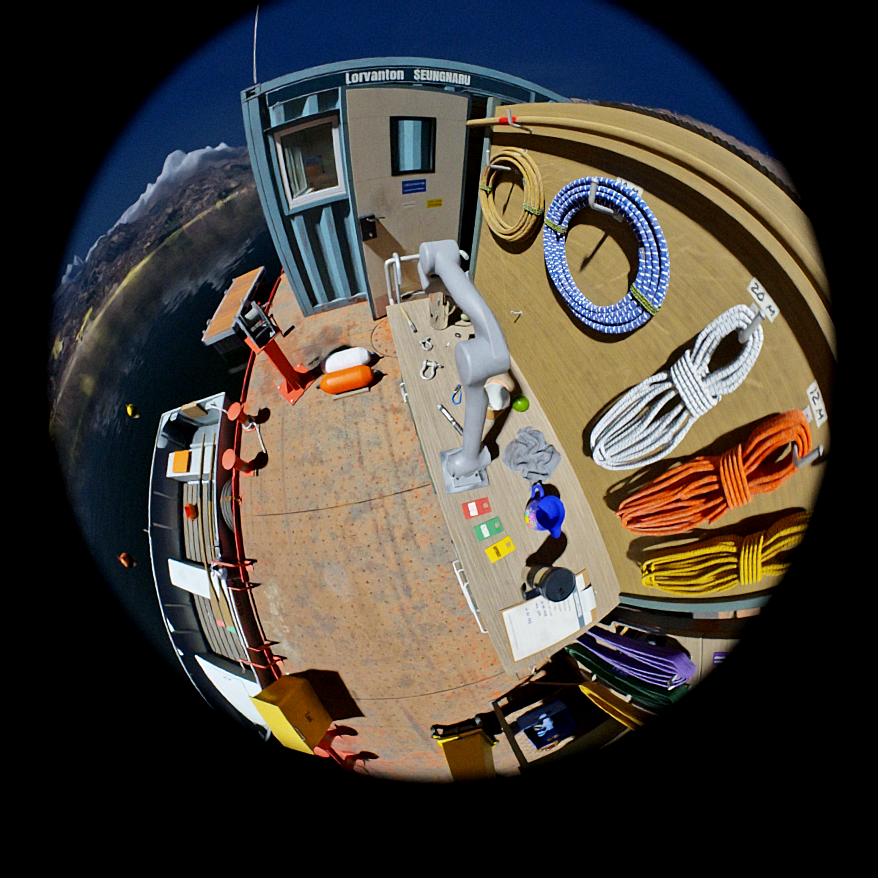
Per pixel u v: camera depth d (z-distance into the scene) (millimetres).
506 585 455
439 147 1246
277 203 1258
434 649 687
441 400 820
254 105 480
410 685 477
